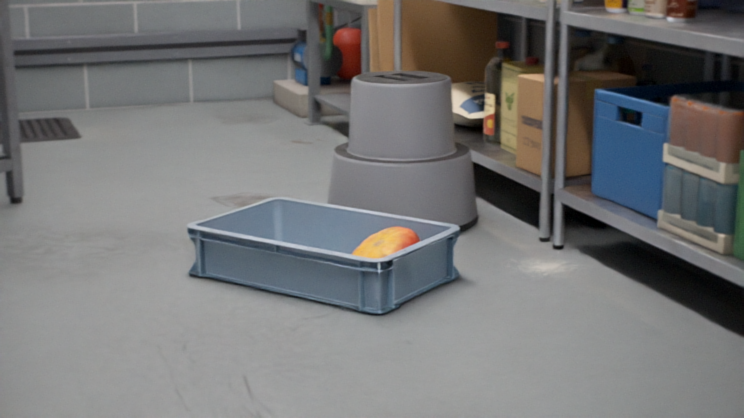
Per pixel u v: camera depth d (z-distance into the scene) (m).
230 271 2.830
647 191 2.752
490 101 3.572
